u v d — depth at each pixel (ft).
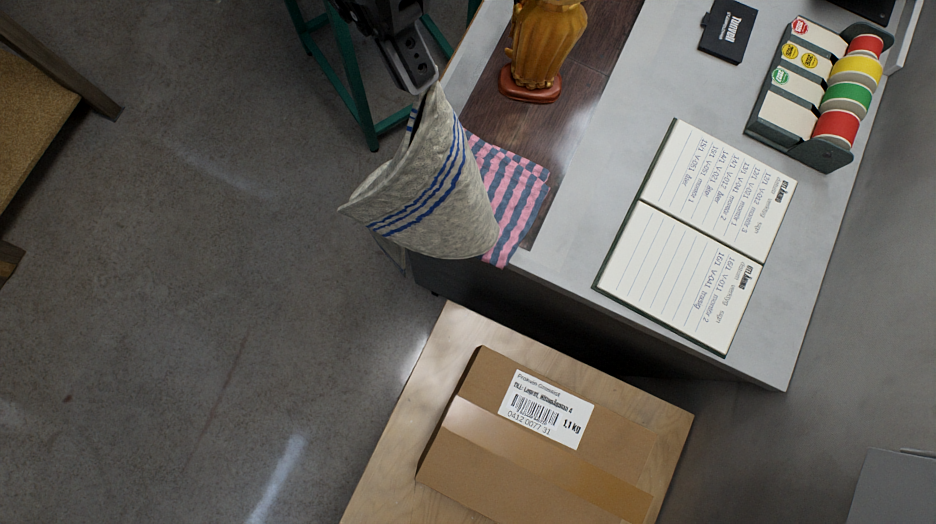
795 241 2.784
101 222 5.442
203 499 5.019
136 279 5.359
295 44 5.972
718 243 2.709
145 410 5.131
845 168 2.887
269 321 5.378
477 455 2.739
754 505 2.485
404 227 1.844
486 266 3.099
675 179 2.758
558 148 2.780
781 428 2.552
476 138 2.715
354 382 5.326
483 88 2.815
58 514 4.904
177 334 5.288
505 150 2.728
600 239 2.709
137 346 5.238
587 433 2.799
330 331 5.403
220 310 5.363
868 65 2.707
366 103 4.741
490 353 2.842
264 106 5.806
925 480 1.393
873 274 2.426
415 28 1.014
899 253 2.330
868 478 1.560
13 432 5.007
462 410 2.773
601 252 2.696
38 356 5.152
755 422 2.768
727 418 3.033
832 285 2.673
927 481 1.387
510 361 2.842
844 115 2.667
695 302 2.641
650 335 2.895
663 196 2.735
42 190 5.460
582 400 2.829
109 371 5.174
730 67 2.954
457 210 1.751
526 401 2.807
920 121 2.592
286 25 6.009
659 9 2.992
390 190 1.567
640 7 2.979
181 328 5.301
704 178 2.771
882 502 1.482
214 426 5.150
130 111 5.688
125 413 5.113
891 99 2.904
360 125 5.388
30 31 5.779
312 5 6.079
